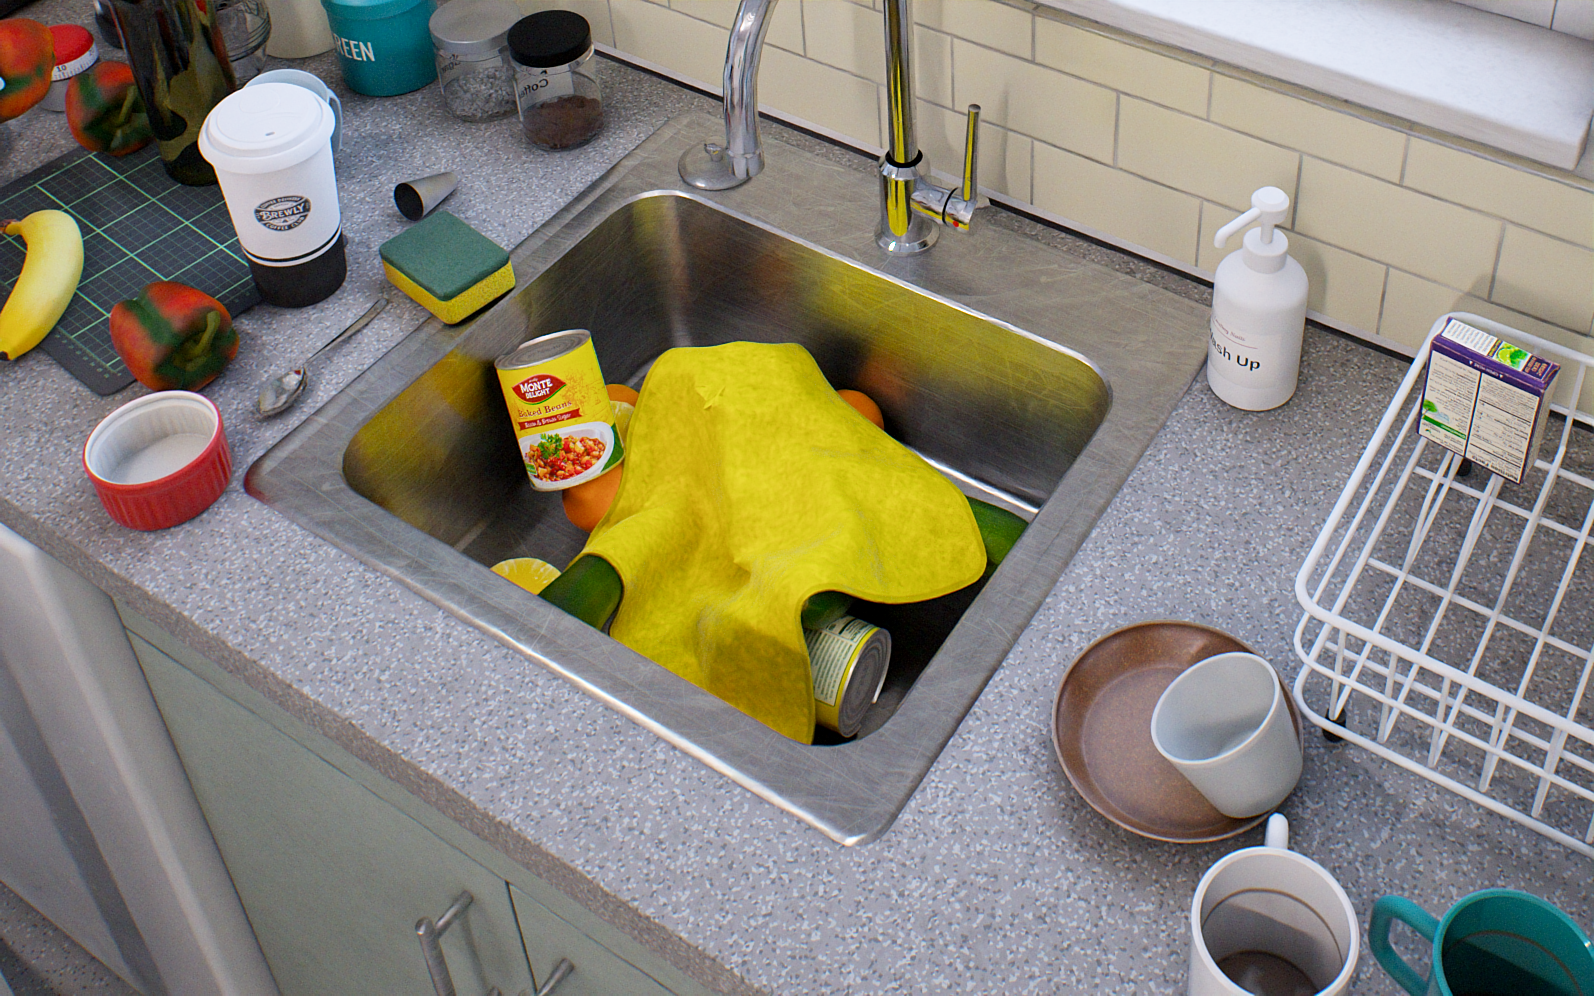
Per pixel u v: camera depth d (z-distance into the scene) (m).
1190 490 1.228
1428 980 0.876
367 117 1.600
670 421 1.428
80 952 1.888
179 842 1.497
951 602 1.357
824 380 1.451
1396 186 1.266
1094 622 1.139
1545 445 1.258
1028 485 1.427
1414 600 1.150
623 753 1.066
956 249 1.436
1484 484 1.229
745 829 1.024
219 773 1.423
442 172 1.532
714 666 1.262
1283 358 1.262
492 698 1.099
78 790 1.529
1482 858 1.004
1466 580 1.162
